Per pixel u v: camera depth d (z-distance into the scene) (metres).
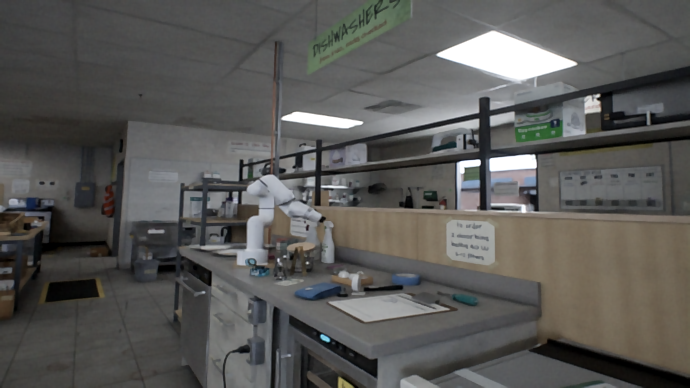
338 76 3.809
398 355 0.897
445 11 2.498
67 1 2.430
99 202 9.099
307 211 1.818
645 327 0.969
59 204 8.691
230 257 2.134
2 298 3.328
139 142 6.088
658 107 1.068
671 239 0.937
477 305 1.182
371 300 1.211
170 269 5.882
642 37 2.849
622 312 1.012
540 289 1.185
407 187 7.715
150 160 6.153
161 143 6.257
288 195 1.836
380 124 6.081
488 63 3.425
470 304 1.193
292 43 3.033
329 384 1.231
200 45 3.096
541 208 5.538
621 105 1.139
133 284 4.798
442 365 0.969
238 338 1.585
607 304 1.041
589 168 5.043
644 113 1.092
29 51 3.267
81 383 2.194
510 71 3.623
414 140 7.583
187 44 3.079
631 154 4.664
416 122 5.907
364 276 1.501
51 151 8.668
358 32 1.955
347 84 4.062
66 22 2.722
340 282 1.471
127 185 5.966
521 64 3.439
